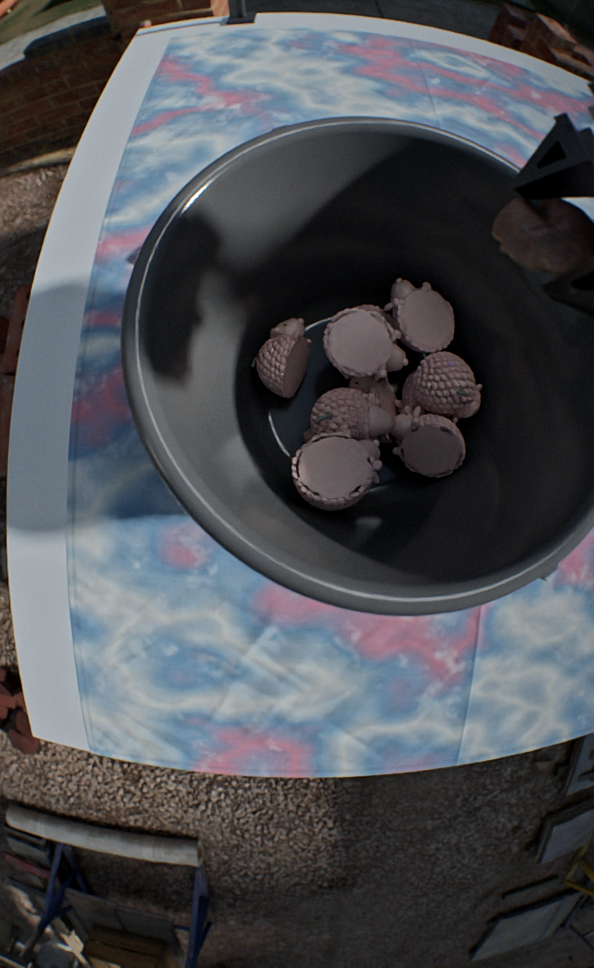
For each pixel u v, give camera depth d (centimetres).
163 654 44.5
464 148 21.6
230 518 20.9
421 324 37.0
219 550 44.8
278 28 47.5
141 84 47.1
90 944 74.0
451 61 47.3
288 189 26.2
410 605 20.4
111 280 45.7
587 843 103.1
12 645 117.9
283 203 27.5
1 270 121.8
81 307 45.7
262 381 40.8
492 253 29.2
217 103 46.7
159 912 114.4
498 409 36.4
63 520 45.0
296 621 44.6
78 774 116.4
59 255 46.0
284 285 37.8
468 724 44.2
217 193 22.5
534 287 27.8
